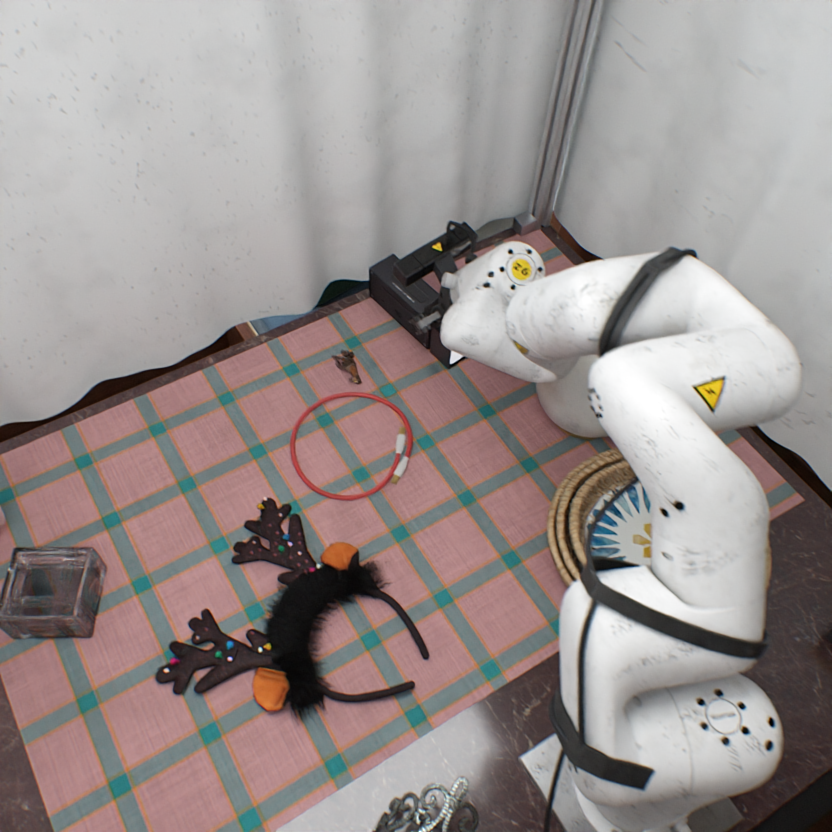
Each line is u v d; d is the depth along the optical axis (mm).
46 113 893
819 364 1091
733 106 1039
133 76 915
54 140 921
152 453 1186
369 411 1235
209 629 1036
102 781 950
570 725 688
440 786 899
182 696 1003
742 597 648
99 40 866
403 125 1181
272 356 1286
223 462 1181
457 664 1032
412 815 889
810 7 906
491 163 1345
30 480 1157
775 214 1046
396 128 1179
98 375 1241
